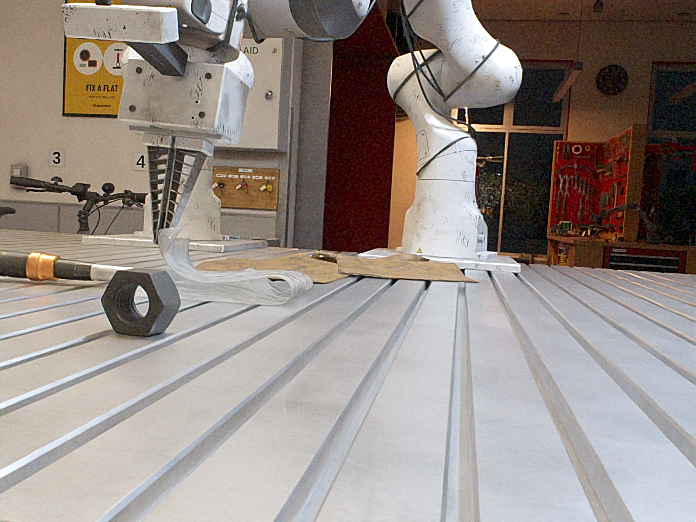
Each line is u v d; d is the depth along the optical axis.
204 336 0.432
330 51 3.382
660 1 7.433
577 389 0.347
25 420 0.252
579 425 0.285
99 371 0.341
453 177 1.226
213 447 0.256
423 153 1.249
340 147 6.271
